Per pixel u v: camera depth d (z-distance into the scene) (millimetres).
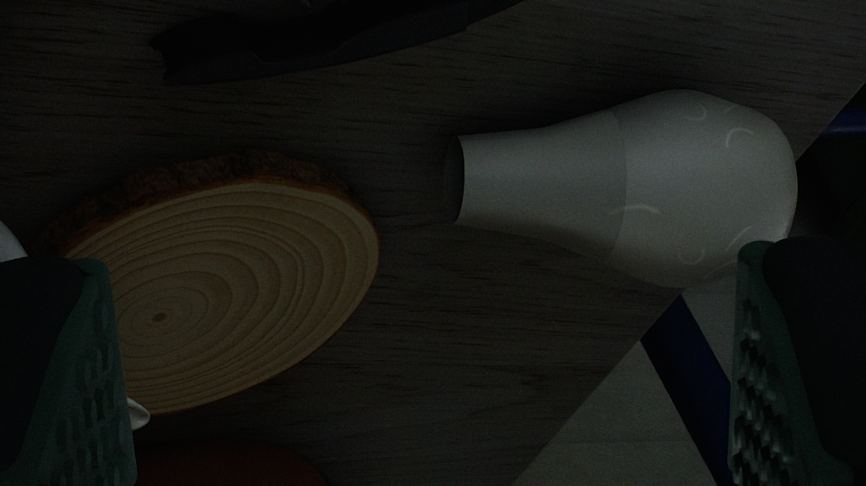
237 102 543
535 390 728
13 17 487
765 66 621
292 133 562
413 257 632
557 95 593
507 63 573
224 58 505
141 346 597
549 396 736
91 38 503
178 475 652
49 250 550
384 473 736
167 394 622
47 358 170
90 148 535
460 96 577
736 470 187
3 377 166
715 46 603
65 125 525
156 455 656
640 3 574
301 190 566
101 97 521
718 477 828
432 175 602
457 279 651
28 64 502
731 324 1319
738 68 617
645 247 581
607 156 576
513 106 590
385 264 629
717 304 1325
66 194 546
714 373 847
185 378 619
